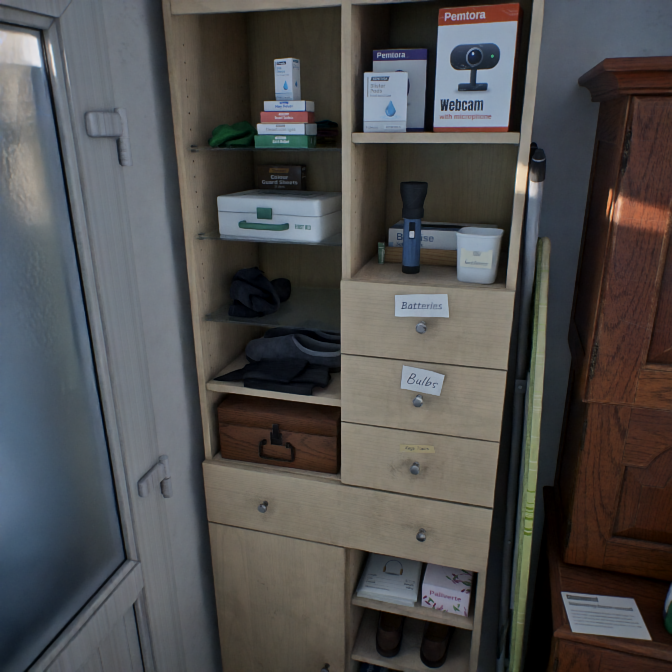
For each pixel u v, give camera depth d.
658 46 1.217
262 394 1.350
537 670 1.531
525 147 1.022
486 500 1.252
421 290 1.138
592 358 1.080
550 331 1.474
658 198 0.964
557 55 1.272
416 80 1.120
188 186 1.231
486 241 1.105
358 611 1.605
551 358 1.496
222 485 1.443
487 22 0.985
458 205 1.422
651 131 0.936
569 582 1.270
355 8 1.052
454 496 1.271
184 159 1.207
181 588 1.496
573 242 1.389
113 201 1.066
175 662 1.450
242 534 1.478
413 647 1.573
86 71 0.970
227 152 1.386
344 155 1.113
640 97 0.927
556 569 1.307
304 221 1.196
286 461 1.394
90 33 0.971
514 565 1.356
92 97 0.989
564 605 1.209
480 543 1.292
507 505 1.337
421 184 1.149
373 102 1.081
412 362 1.194
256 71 1.450
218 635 1.744
